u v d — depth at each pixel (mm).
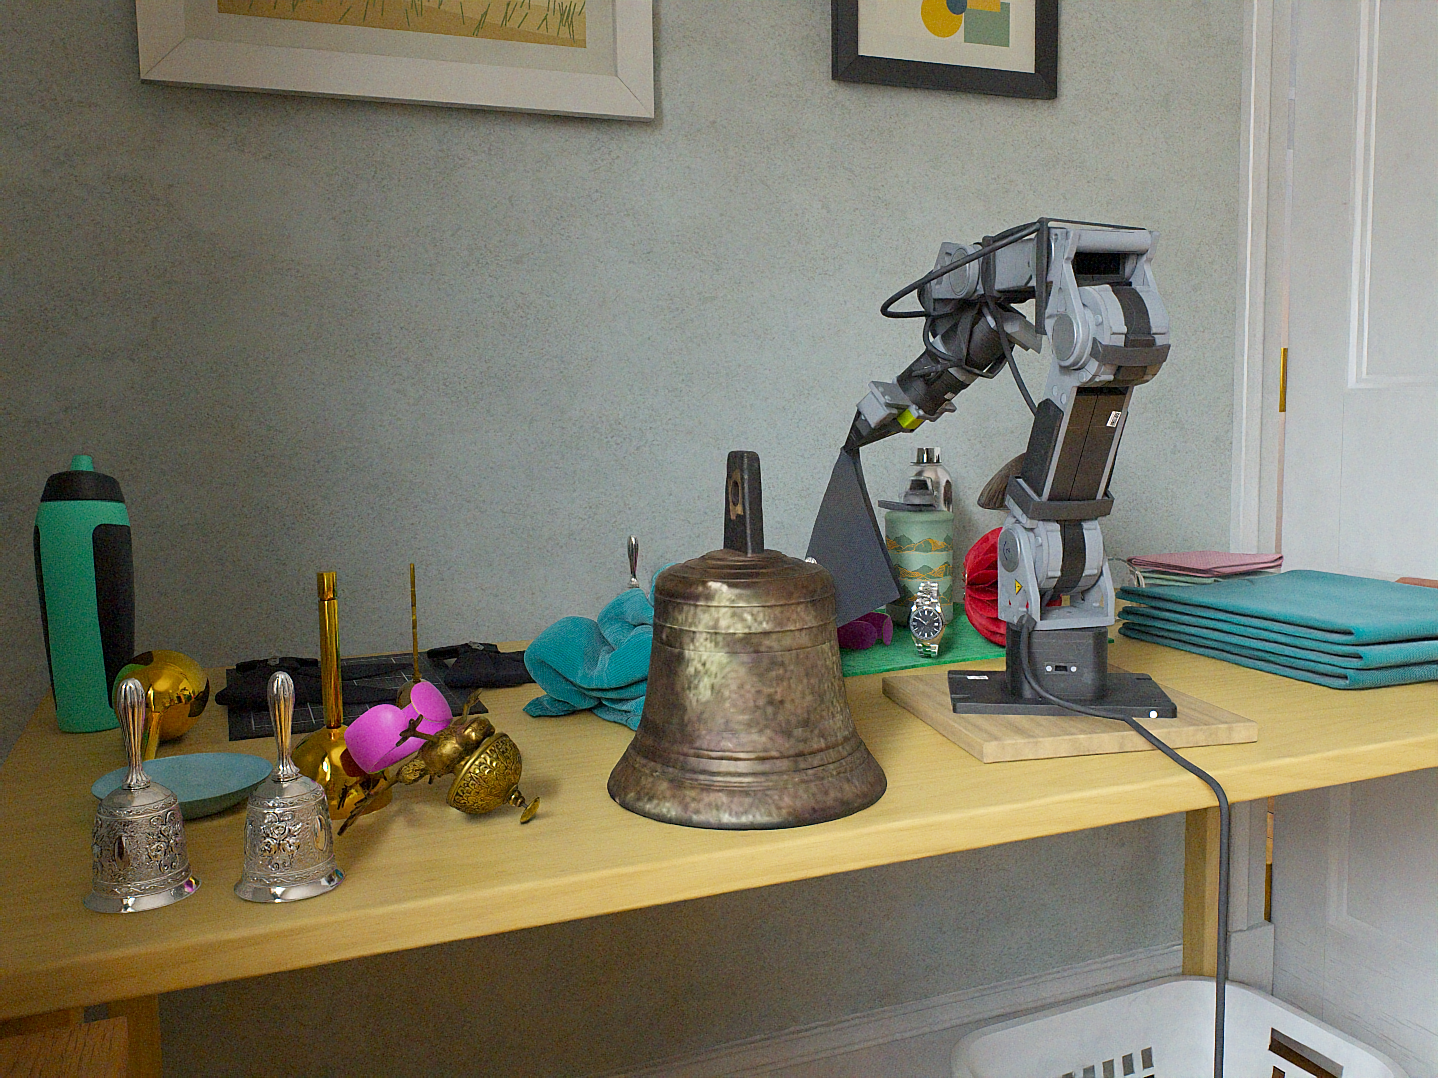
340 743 847
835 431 1636
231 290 1342
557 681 1074
